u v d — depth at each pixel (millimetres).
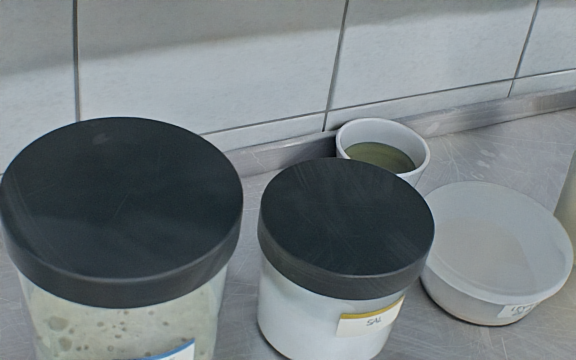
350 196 477
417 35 630
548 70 739
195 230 372
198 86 565
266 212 456
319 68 606
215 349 446
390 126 644
